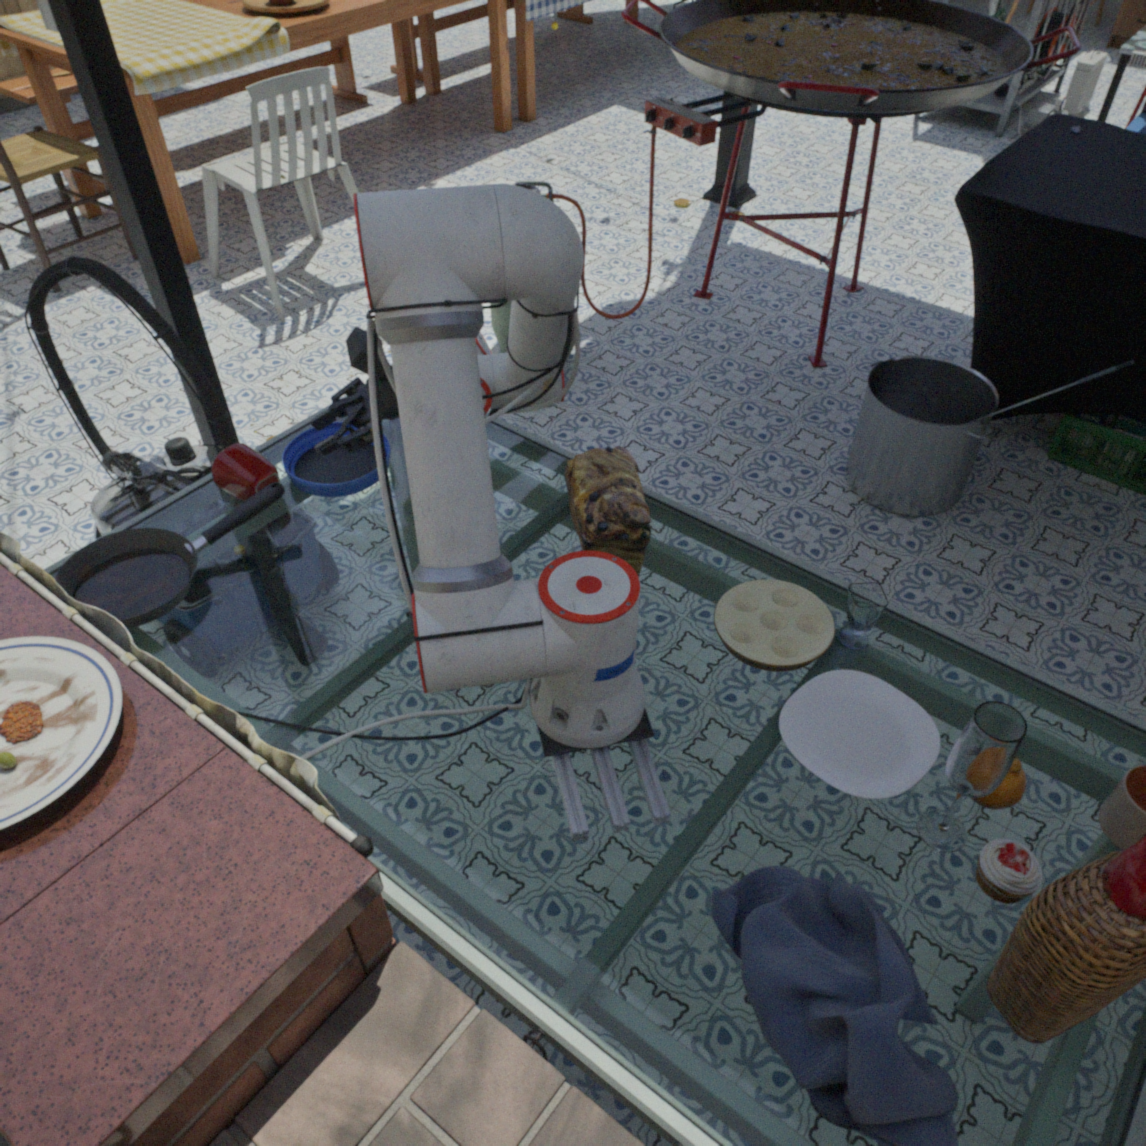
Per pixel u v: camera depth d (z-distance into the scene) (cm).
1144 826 103.0
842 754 116.5
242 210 420.6
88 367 325.2
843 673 124.0
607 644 103.5
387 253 90.3
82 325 345.9
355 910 85.5
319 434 162.0
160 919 82.0
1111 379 259.6
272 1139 84.0
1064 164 268.6
